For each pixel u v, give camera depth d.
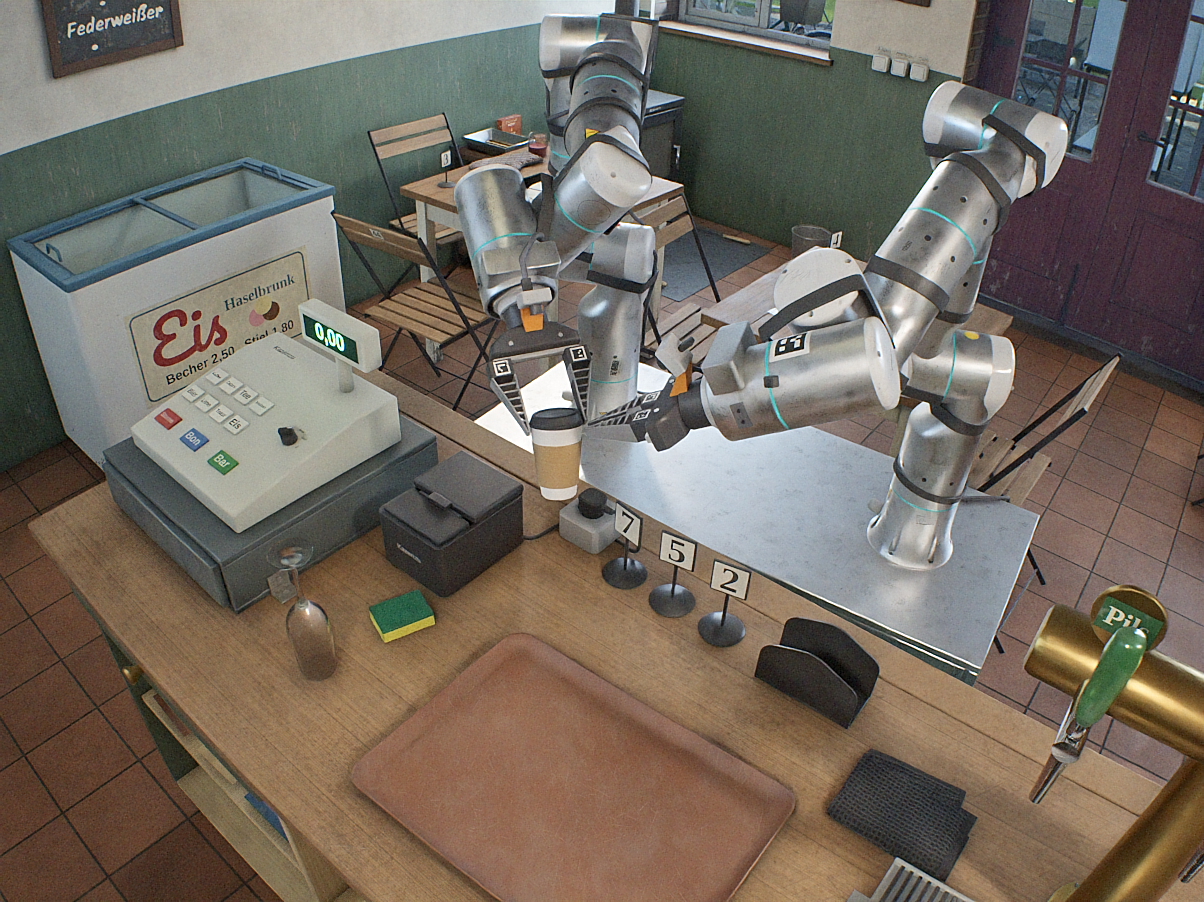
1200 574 2.786
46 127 2.601
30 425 2.994
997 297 4.441
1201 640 2.531
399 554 1.341
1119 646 0.619
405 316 3.048
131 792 1.986
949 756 1.125
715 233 4.889
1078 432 3.474
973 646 1.390
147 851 1.863
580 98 1.218
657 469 1.739
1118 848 0.830
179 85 2.931
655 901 0.952
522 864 0.983
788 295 0.955
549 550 1.426
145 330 2.618
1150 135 3.565
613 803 1.056
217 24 2.935
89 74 2.640
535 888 0.960
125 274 2.485
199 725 1.114
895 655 1.270
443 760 1.094
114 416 2.646
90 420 2.742
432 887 0.956
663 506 1.649
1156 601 0.690
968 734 1.154
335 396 1.404
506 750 1.112
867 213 4.430
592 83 1.224
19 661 2.273
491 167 1.151
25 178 2.615
